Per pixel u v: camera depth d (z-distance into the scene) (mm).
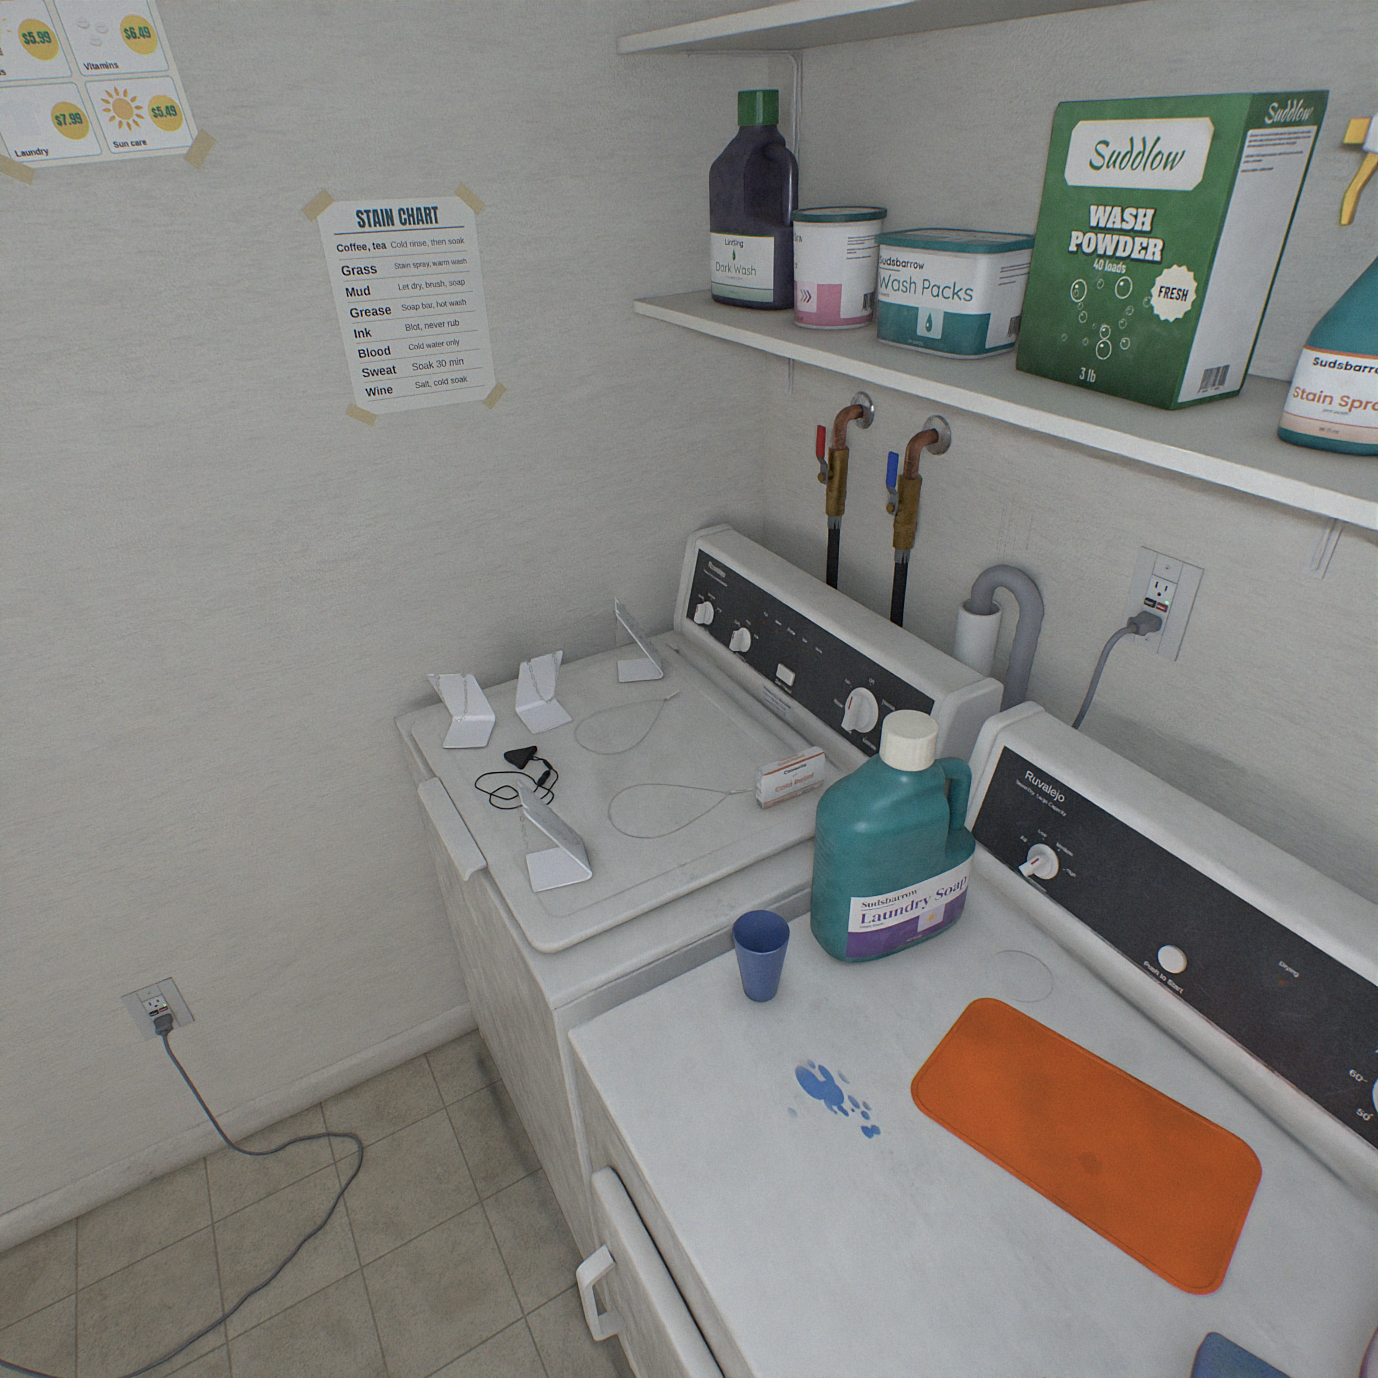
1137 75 914
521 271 1337
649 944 1064
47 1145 1622
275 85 1092
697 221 1439
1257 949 853
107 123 1030
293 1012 1767
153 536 1252
